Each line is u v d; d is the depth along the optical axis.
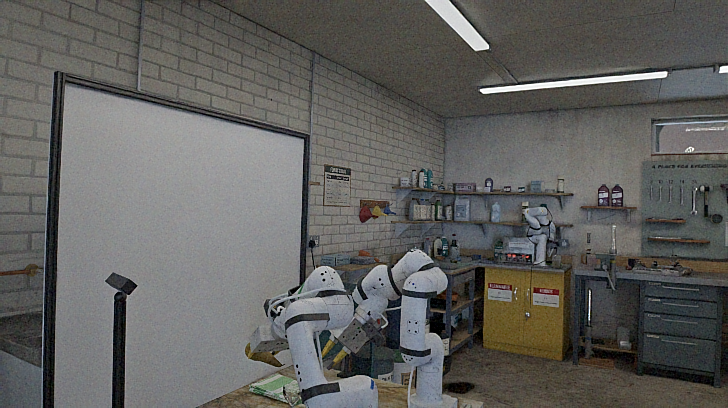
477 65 3.642
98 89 1.275
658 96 4.356
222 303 1.701
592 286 4.839
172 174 1.502
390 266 1.528
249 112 2.877
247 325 1.817
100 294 1.293
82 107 1.240
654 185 4.551
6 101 1.746
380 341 1.513
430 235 5.405
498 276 4.763
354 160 3.943
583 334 4.806
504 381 3.876
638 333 4.291
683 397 3.555
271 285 1.941
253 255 1.843
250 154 1.820
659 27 2.751
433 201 5.461
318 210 3.512
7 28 1.738
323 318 1.084
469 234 5.530
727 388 3.741
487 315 4.805
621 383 3.858
